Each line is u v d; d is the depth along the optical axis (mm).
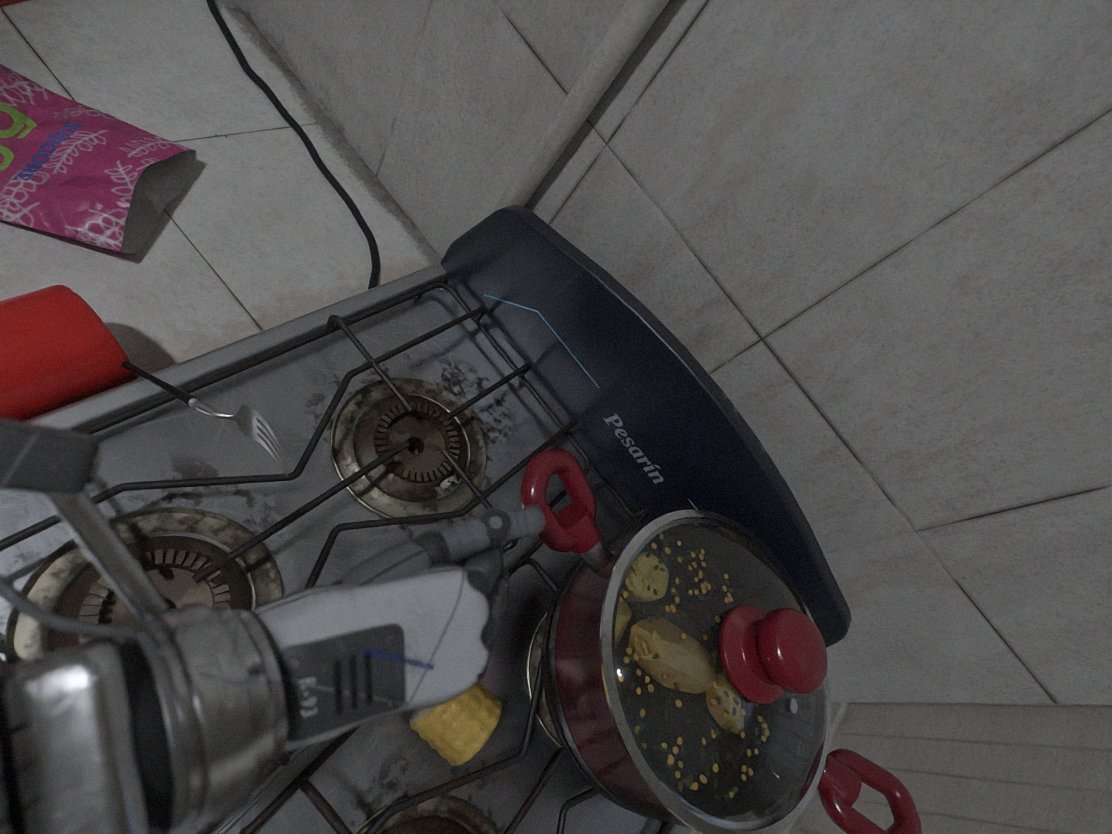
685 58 367
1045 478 362
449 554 224
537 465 341
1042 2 264
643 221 444
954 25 285
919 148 317
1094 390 325
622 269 478
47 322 329
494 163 505
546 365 510
